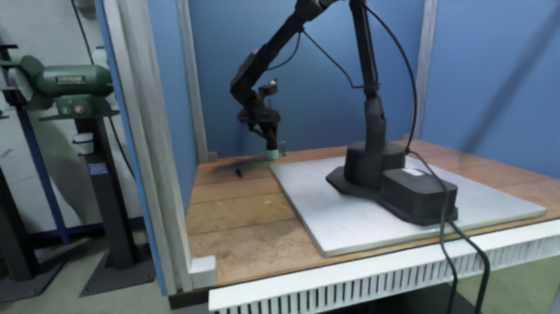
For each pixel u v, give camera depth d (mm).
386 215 447
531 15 622
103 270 1406
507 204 468
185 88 707
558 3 571
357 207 480
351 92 924
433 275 368
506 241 392
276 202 543
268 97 861
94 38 1411
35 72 1102
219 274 344
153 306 1179
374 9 857
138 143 254
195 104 793
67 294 1269
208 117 835
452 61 842
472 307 842
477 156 790
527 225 430
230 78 816
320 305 333
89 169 1223
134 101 243
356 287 339
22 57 1034
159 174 274
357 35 507
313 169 695
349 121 955
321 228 416
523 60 648
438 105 914
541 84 617
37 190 1545
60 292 1284
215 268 324
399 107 986
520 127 670
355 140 984
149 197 272
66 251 1610
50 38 1360
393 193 464
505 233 411
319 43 848
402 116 1001
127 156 1626
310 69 866
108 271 1397
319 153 895
